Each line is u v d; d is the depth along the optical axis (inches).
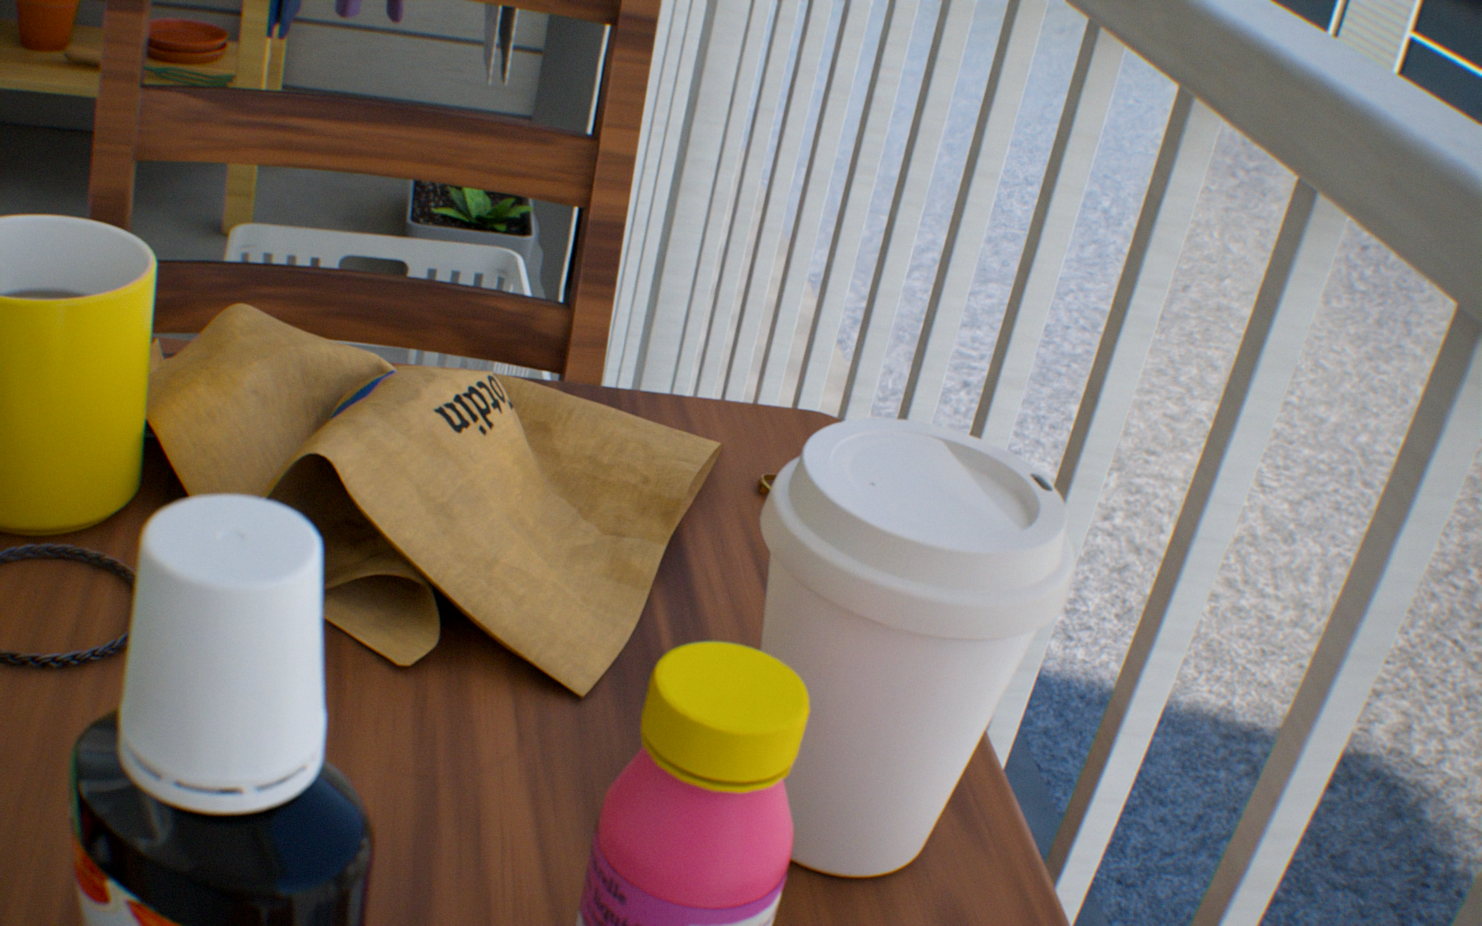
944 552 17.48
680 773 15.11
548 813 20.21
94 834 11.45
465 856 19.23
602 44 61.53
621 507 26.79
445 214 99.96
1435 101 20.35
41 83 98.98
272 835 11.22
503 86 120.06
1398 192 18.13
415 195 101.91
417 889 18.58
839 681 18.49
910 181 38.93
